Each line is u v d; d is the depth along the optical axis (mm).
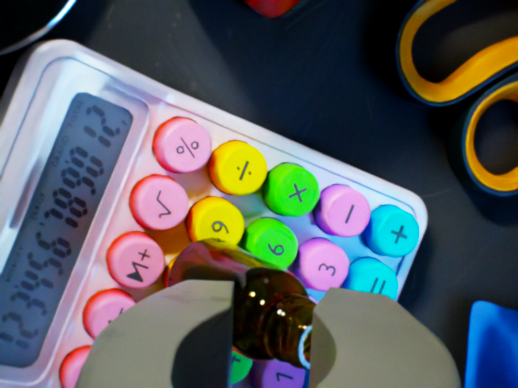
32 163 312
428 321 398
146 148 341
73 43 310
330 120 374
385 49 371
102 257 340
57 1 325
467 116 378
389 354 208
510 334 399
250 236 350
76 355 337
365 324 226
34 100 309
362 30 374
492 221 402
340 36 371
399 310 240
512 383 400
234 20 357
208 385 231
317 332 231
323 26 368
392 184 372
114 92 327
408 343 215
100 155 332
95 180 333
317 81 370
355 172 366
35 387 336
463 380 406
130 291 345
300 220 362
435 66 385
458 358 404
